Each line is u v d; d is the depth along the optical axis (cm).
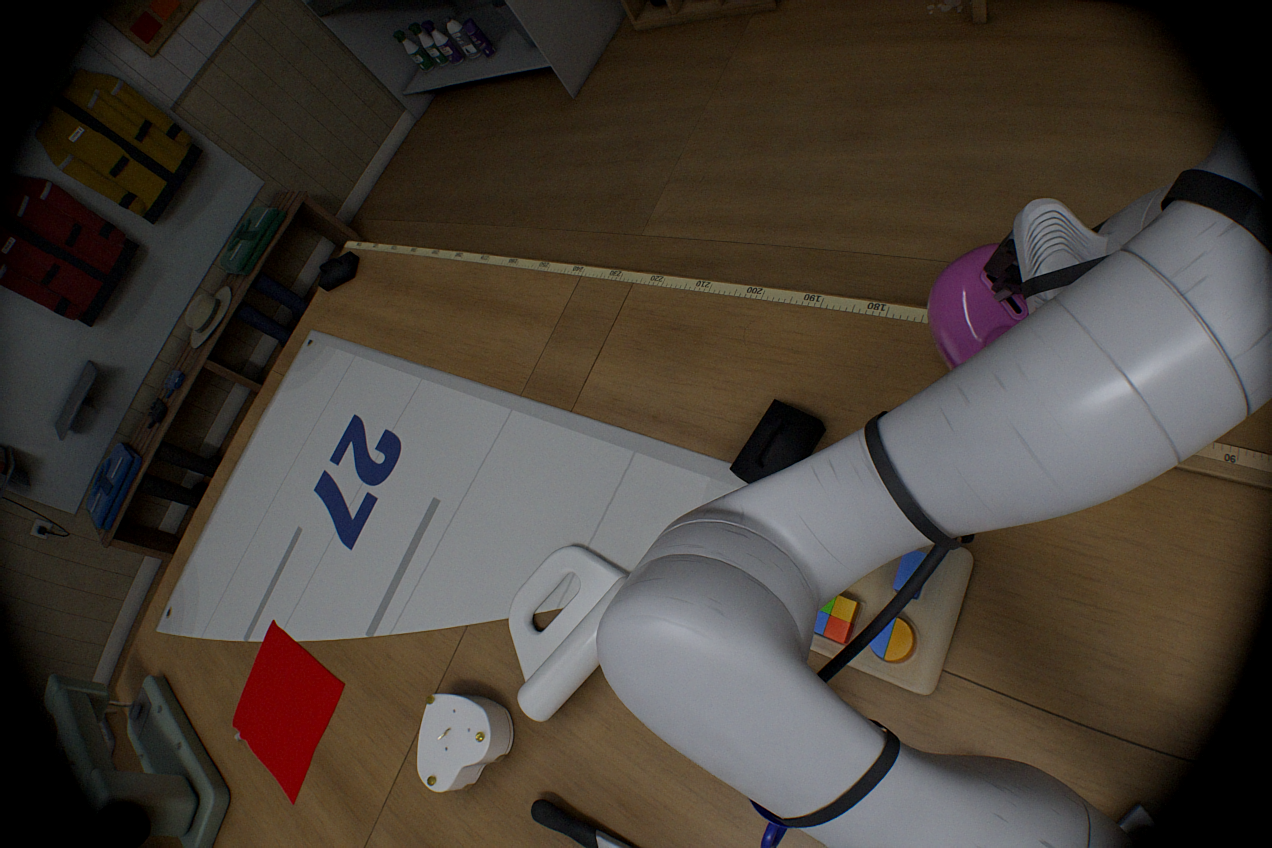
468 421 115.8
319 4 266.0
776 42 214.4
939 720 60.9
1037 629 59.9
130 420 256.6
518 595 90.9
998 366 18.8
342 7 283.8
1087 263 26.3
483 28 308.7
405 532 111.6
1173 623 53.3
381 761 93.0
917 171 162.4
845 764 21.8
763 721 22.3
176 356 267.8
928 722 61.3
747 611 23.0
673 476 89.1
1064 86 150.0
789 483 27.5
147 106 220.7
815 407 83.0
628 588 25.0
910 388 77.6
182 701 126.0
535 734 82.6
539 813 74.0
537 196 244.5
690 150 211.2
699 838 67.1
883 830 21.9
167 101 236.1
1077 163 139.9
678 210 201.3
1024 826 21.4
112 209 229.8
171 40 228.9
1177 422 15.2
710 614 22.7
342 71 296.9
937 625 63.3
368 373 139.6
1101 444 16.3
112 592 262.3
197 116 248.4
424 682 95.4
